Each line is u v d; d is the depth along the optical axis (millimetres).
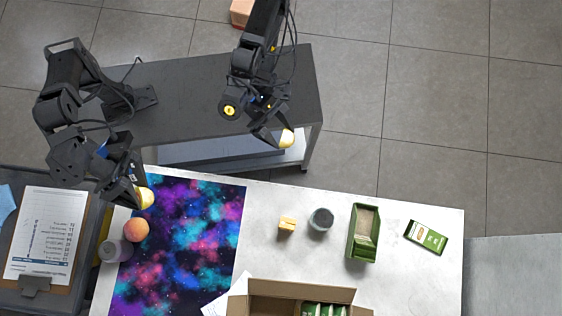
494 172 2171
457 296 1168
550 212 2118
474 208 2125
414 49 2351
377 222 1154
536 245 892
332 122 2244
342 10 2415
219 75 1383
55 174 726
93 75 963
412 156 2194
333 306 1065
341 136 2223
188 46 2361
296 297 1008
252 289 999
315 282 1179
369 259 1071
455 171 2173
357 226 1214
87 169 765
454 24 2390
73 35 2381
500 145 2208
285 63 1393
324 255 1197
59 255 1233
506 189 2148
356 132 2229
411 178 2165
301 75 1382
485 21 2394
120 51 2355
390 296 1169
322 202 1236
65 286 1214
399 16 2404
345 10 2415
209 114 1349
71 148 731
